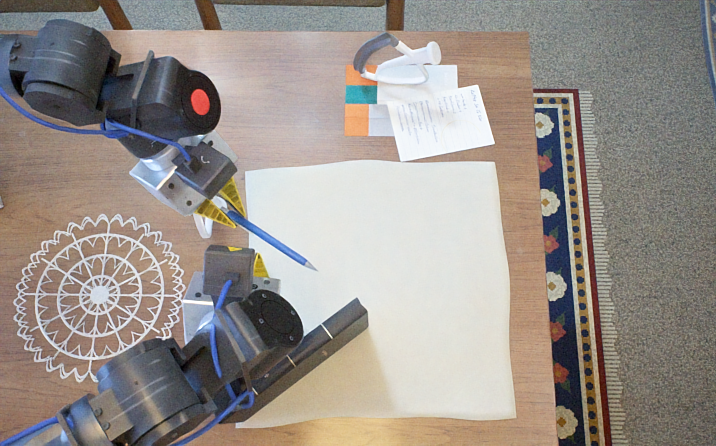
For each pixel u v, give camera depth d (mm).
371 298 887
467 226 915
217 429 840
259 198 933
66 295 894
